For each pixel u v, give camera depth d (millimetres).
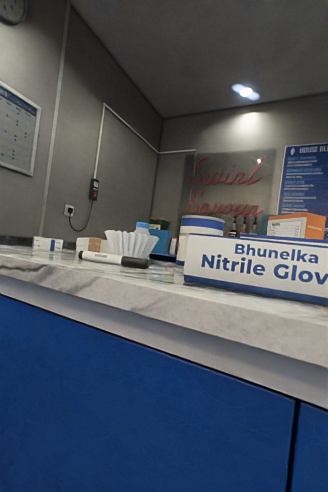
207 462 246
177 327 266
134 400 289
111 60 2111
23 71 1468
